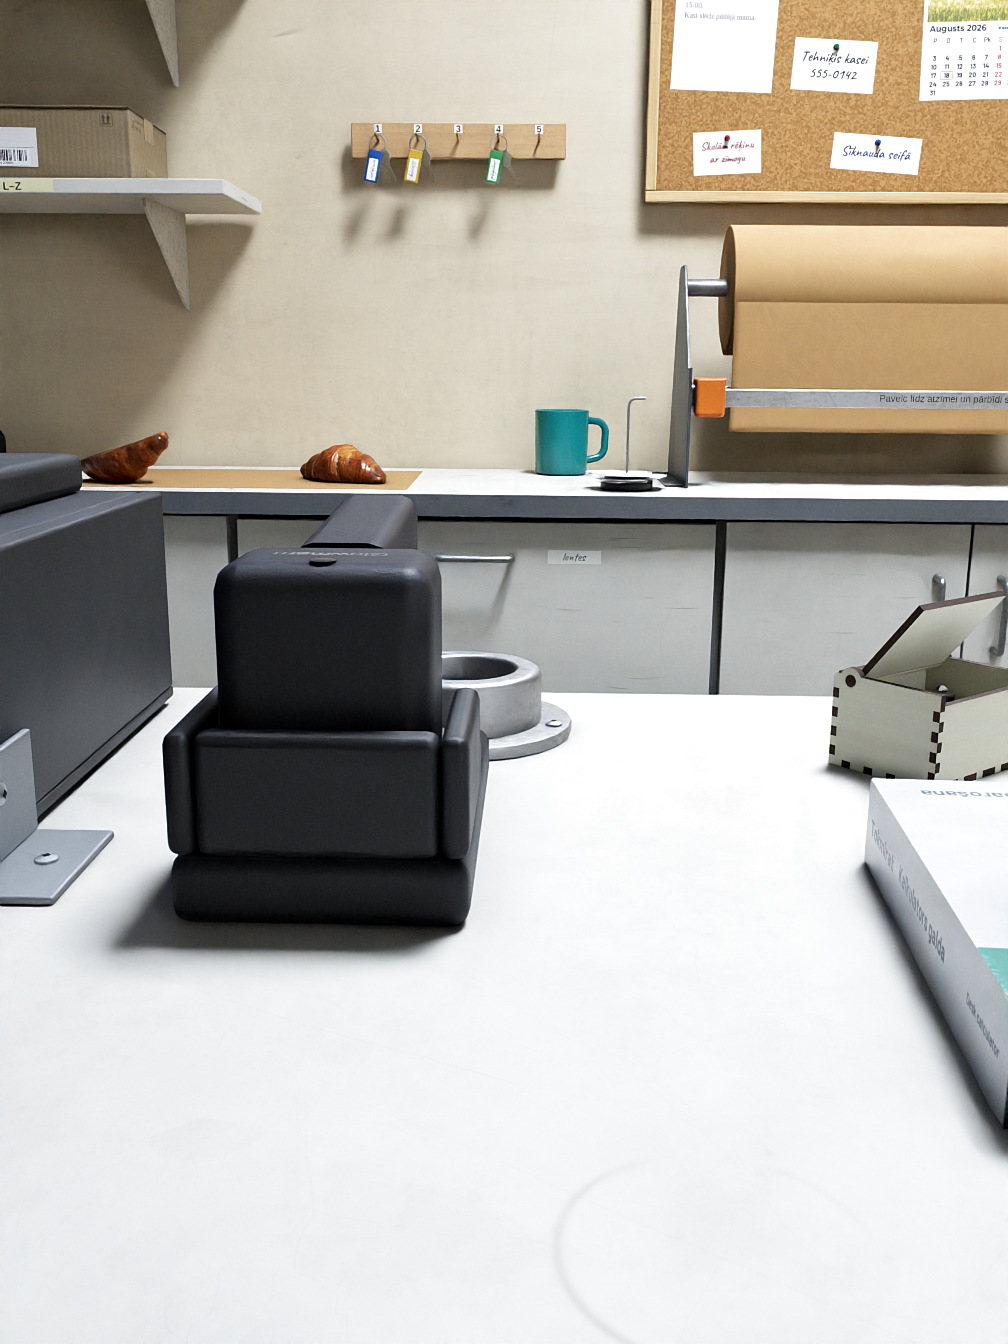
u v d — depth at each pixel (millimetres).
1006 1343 224
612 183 1958
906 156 1913
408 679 382
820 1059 316
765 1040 324
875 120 1904
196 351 2032
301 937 380
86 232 1993
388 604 376
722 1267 243
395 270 1996
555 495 1659
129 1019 332
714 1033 328
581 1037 325
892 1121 290
